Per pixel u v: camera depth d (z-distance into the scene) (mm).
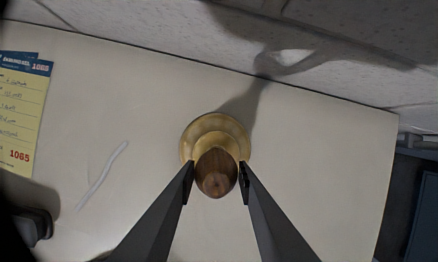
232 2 134
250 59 221
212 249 248
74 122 239
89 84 245
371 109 291
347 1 103
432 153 801
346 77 209
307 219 266
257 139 266
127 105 249
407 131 436
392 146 291
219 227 251
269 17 142
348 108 286
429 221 1064
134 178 243
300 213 266
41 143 231
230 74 269
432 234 1017
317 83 251
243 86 269
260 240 72
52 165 231
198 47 220
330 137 279
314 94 281
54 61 241
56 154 233
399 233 1223
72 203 231
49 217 220
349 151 281
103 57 250
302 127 275
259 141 266
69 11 188
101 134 243
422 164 1282
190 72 262
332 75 213
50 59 241
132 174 244
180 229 245
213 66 267
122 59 253
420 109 252
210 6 139
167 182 248
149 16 171
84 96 243
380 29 118
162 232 60
